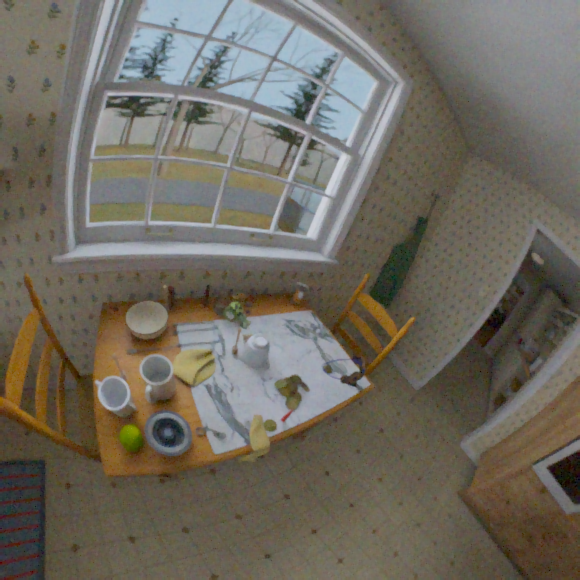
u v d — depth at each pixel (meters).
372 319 2.090
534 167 0.493
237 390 0.525
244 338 0.682
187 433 0.340
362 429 1.276
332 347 0.817
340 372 0.719
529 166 0.537
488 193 1.096
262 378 0.590
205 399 0.463
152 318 0.579
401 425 1.377
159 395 0.383
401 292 1.977
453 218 1.446
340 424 1.273
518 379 1.568
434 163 1.012
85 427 0.333
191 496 0.567
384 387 1.710
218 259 0.726
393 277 1.533
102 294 0.551
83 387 0.441
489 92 0.316
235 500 0.642
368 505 0.743
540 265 1.689
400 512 0.676
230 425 0.432
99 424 0.251
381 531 0.552
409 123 0.717
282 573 0.285
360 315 1.838
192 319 0.668
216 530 0.442
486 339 4.343
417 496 0.784
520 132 0.375
